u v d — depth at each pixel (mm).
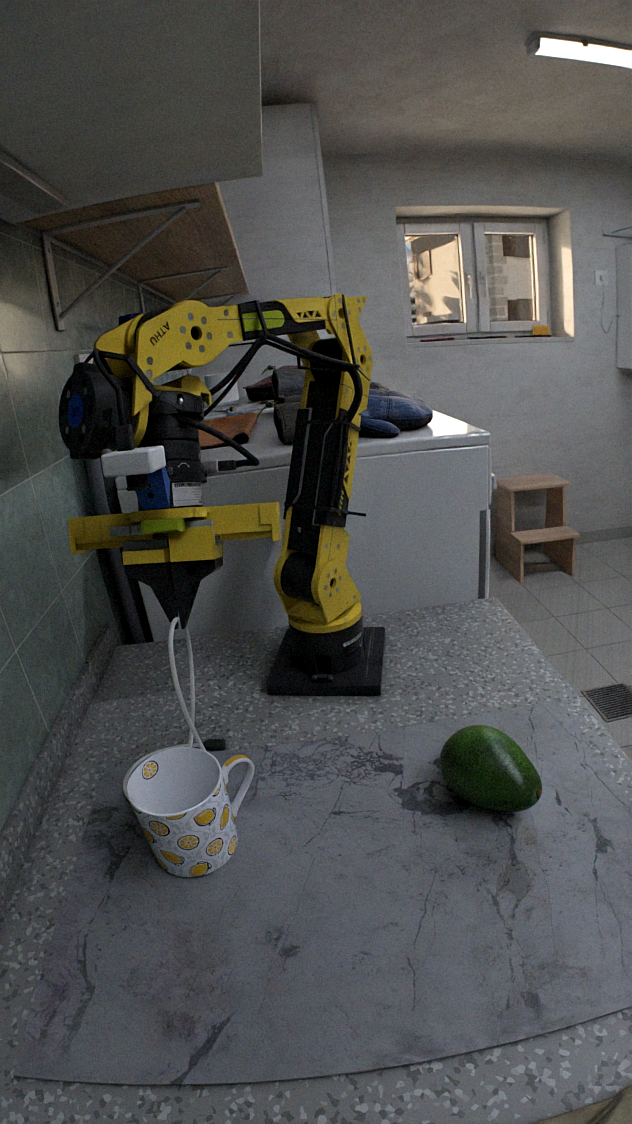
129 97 323
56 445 681
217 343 430
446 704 605
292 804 489
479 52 1313
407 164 2316
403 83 1546
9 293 553
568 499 3100
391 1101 246
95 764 568
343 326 558
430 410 875
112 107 334
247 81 329
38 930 373
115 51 258
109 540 450
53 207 509
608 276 2576
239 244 1786
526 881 376
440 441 790
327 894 393
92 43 243
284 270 1836
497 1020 281
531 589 2745
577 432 2935
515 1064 254
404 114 1825
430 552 861
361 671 662
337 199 2376
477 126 1951
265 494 805
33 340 620
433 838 432
